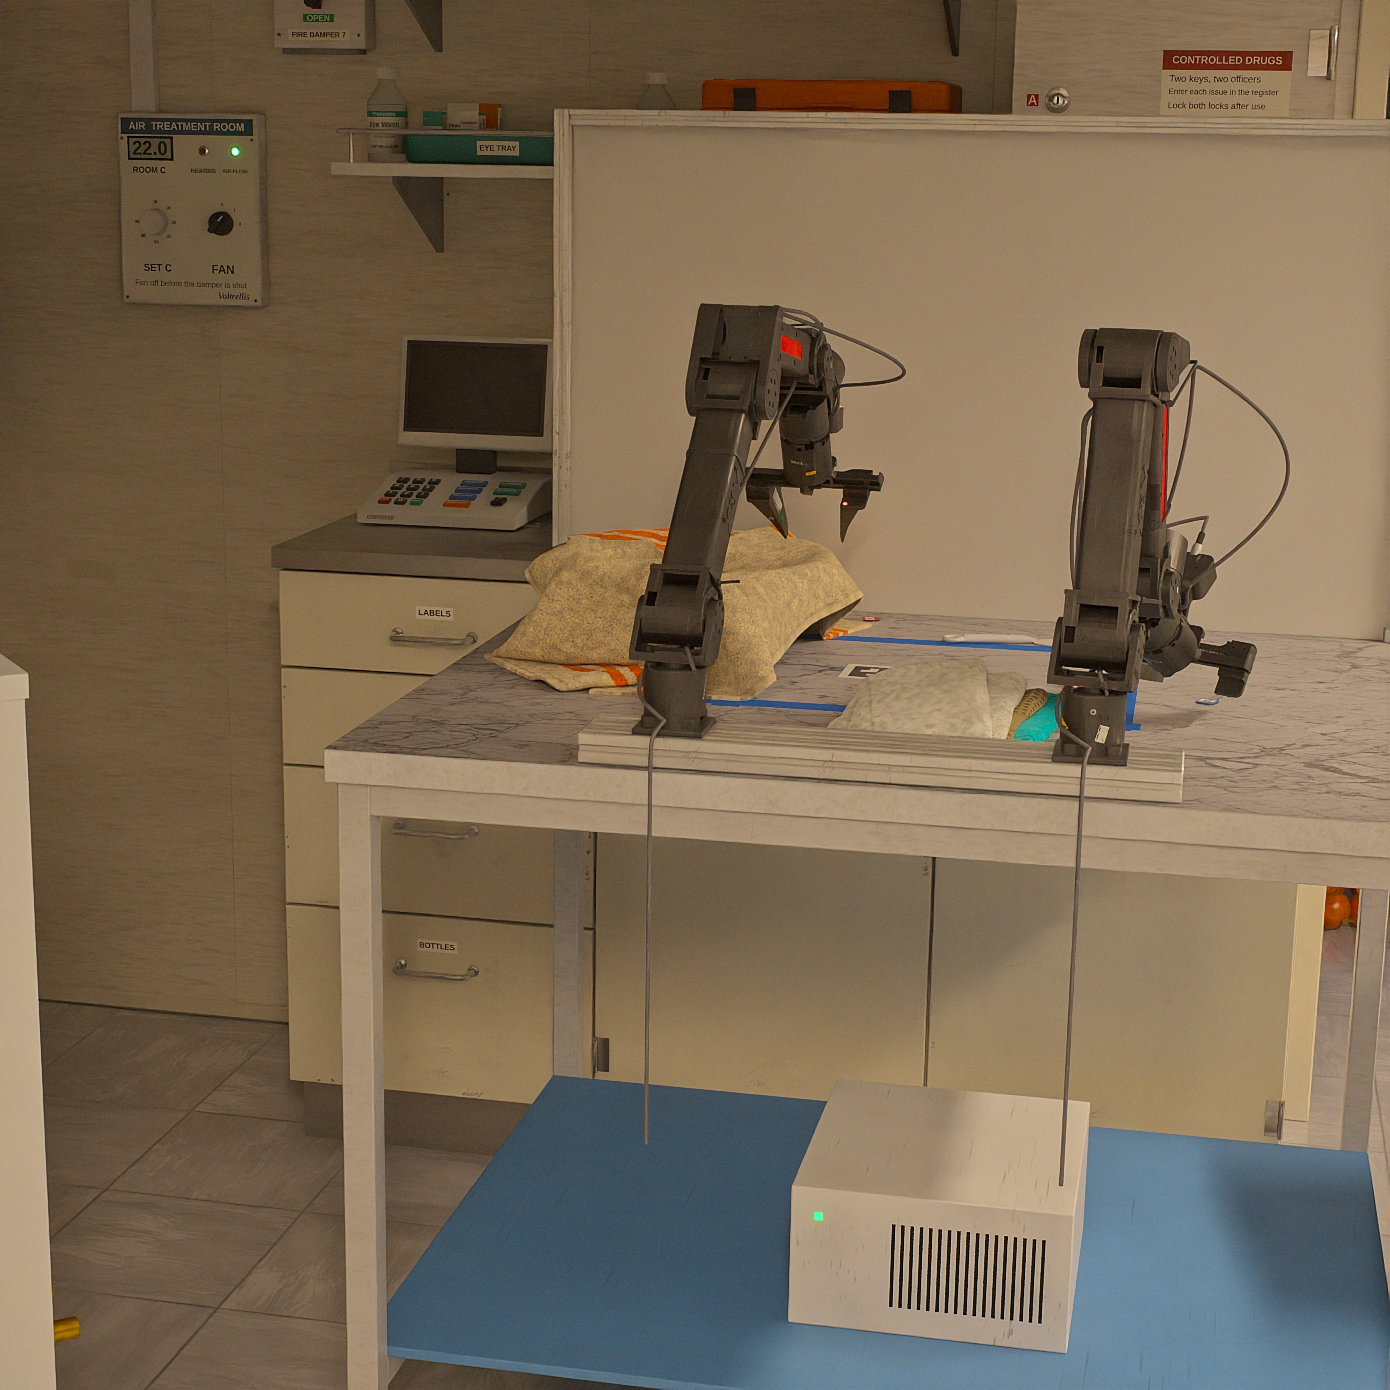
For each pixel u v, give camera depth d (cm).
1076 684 228.3
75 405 403.1
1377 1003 309.8
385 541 350.2
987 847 230.3
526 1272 276.9
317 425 394.7
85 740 415.9
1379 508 300.9
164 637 408.6
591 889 345.8
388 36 378.6
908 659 288.2
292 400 394.7
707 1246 284.2
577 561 278.1
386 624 343.9
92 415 402.9
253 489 399.5
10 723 228.8
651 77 361.2
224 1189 352.0
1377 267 294.9
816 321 266.7
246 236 386.8
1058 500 309.0
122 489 404.5
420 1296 270.7
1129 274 301.2
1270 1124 331.5
